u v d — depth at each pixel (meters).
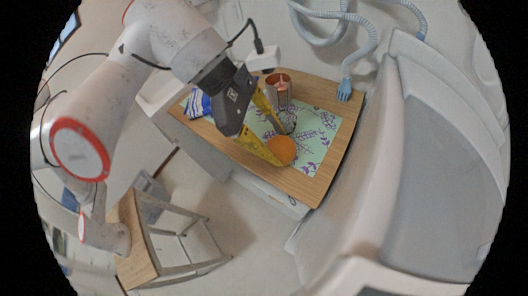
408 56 0.187
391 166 0.103
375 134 0.134
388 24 0.216
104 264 0.472
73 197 0.352
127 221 0.351
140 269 0.253
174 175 1.298
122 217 0.360
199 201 1.130
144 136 1.044
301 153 0.350
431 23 0.103
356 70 0.413
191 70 0.133
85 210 0.173
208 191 1.172
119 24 0.356
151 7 0.063
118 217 0.359
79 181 0.165
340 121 0.388
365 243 0.077
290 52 0.516
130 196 0.410
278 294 0.691
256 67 0.147
